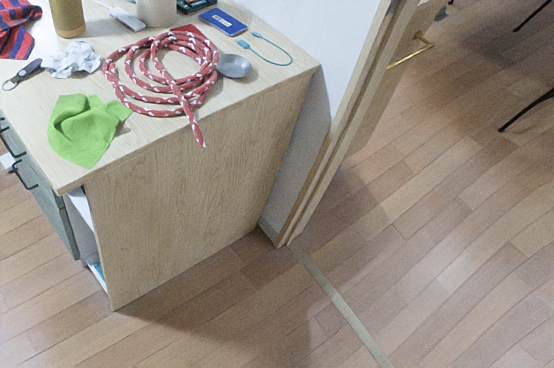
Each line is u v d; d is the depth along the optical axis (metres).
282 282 1.411
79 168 0.780
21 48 0.947
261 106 0.884
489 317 1.244
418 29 0.956
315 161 1.054
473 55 1.842
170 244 1.221
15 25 0.954
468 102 1.698
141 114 0.825
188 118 0.799
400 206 1.487
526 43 1.842
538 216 1.395
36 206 1.641
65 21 0.907
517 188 1.462
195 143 0.873
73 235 1.325
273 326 1.348
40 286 1.494
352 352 1.272
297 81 0.874
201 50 0.871
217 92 0.836
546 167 1.493
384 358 1.244
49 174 0.781
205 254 1.442
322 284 1.389
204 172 0.989
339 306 1.347
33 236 1.584
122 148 0.791
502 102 1.679
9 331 1.432
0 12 0.949
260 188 1.240
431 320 1.274
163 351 1.353
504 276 1.303
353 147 1.401
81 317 1.431
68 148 0.794
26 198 1.662
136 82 0.855
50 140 0.807
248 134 0.952
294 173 1.178
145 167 0.853
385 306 1.324
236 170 1.065
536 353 1.172
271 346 1.320
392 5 0.619
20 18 0.985
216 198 1.135
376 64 0.749
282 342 1.321
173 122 0.809
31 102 0.869
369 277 1.379
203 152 0.917
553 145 1.540
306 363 1.279
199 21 0.948
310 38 0.845
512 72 1.761
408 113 1.693
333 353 1.281
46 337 1.411
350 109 0.874
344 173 1.581
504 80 1.742
